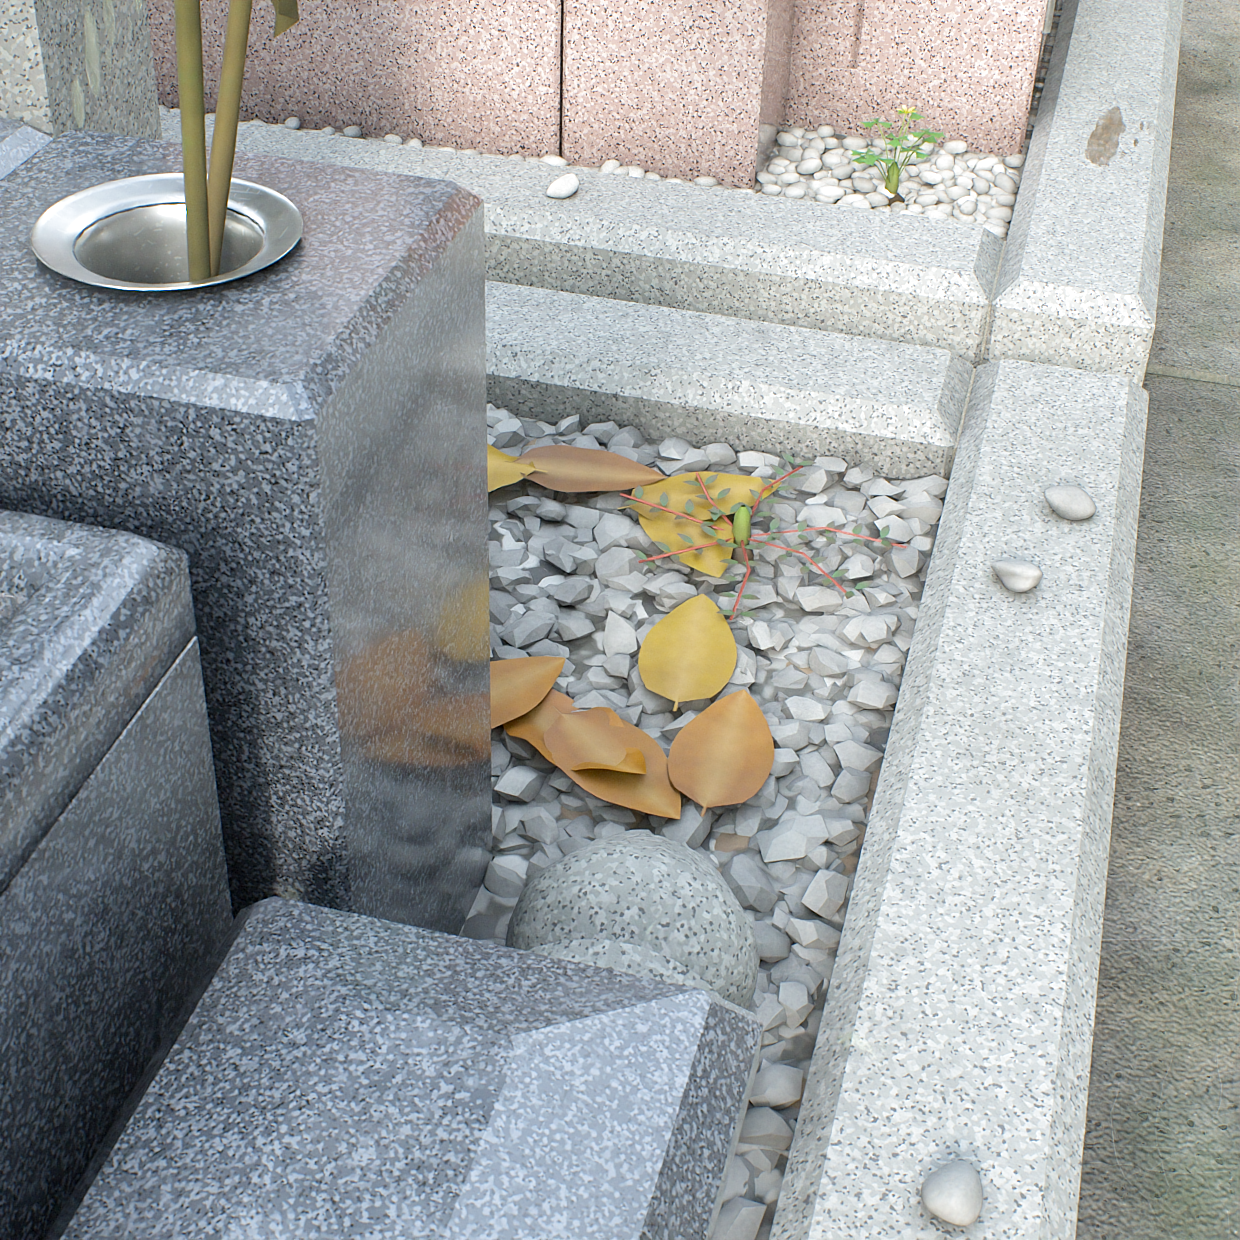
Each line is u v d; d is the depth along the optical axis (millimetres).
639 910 607
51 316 502
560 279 1144
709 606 863
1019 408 968
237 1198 412
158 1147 432
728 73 1212
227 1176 418
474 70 1254
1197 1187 785
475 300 592
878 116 1317
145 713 459
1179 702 1039
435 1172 418
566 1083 444
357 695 548
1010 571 834
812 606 879
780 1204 594
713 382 983
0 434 503
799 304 1113
